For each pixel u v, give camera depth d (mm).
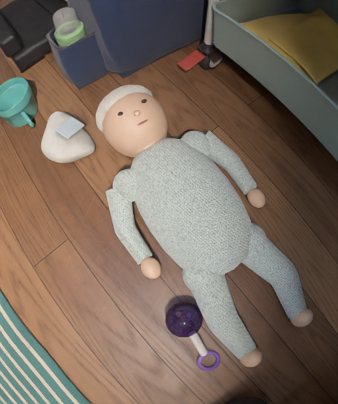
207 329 416
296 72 332
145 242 456
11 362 383
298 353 396
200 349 389
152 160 406
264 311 421
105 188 483
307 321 359
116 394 385
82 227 465
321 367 385
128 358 404
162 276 441
